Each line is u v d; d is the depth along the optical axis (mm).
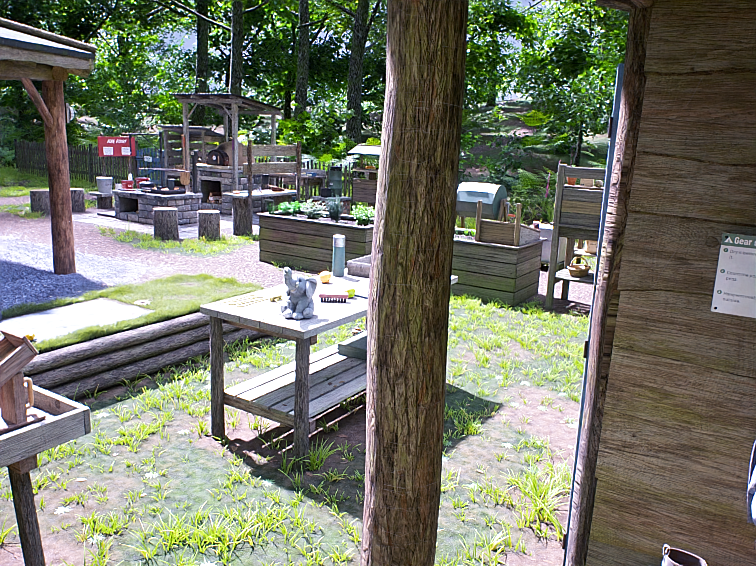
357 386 3704
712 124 1702
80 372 3962
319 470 3292
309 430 3296
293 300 3264
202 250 8873
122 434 3577
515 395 4351
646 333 1876
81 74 7046
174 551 2625
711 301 1783
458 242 6830
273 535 2753
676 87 1740
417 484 910
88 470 3211
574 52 16550
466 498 3091
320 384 3713
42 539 2668
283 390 3607
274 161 12693
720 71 1673
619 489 2005
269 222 8181
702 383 1825
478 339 5514
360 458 3431
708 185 1732
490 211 8853
